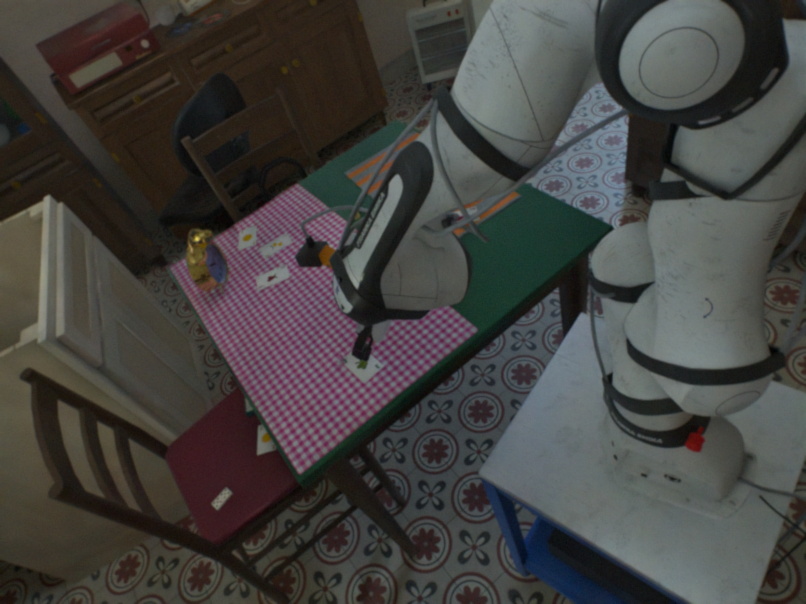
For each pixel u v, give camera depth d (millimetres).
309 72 2565
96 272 1527
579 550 1151
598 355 732
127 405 1317
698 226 445
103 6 2316
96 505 888
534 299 1112
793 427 787
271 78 2467
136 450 1453
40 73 2306
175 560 1649
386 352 1007
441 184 485
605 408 882
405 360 983
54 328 1165
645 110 344
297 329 1109
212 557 1155
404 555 1480
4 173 2069
